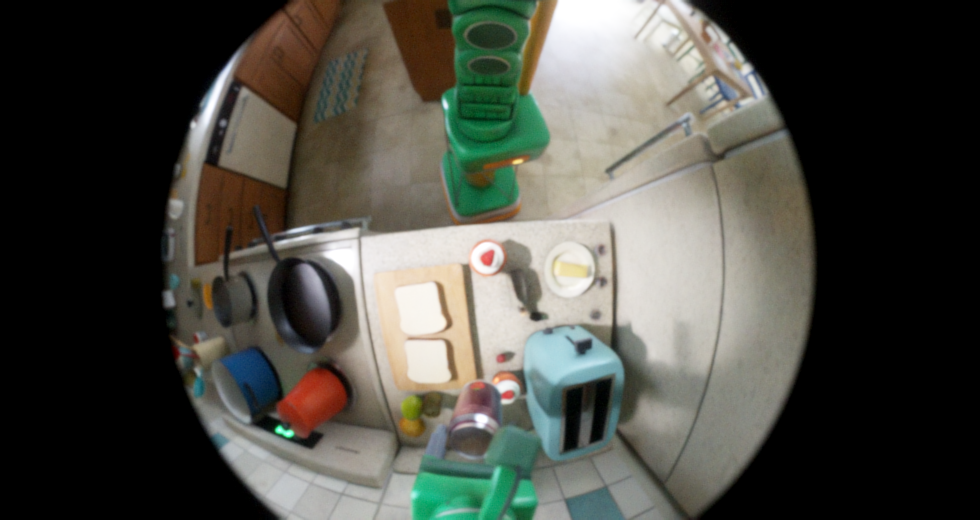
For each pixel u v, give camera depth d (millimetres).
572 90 1381
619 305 516
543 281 486
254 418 355
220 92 389
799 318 80
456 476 122
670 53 1415
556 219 960
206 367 310
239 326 459
